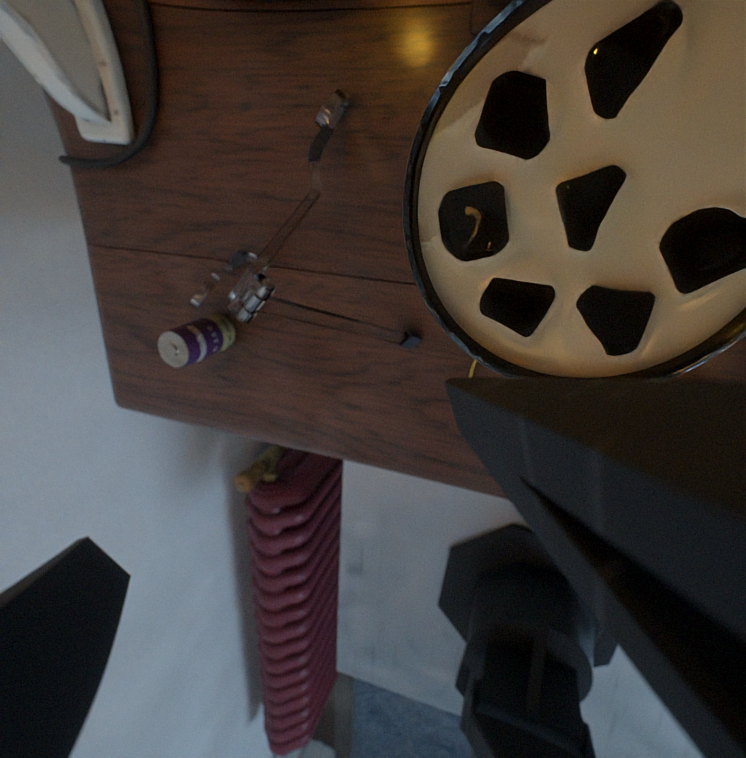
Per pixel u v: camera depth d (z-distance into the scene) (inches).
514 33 3.71
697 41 3.46
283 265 11.51
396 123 9.55
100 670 2.26
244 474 31.02
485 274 4.49
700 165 3.68
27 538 21.63
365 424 12.48
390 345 11.40
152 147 11.44
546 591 17.90
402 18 8.84
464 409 2.37
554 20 3.64
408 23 8.84
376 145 9.83
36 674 2.02
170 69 10.59
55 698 2.07
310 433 13.17
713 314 4.02
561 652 16.69
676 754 20.72
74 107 10.68
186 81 10.58
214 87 10.43
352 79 9.50
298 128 10.19
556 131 3.88
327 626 47.66
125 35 10.66
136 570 28.81
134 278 13.09
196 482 33.42
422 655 23.60
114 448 25.56
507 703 15.42
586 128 3.81
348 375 12.09
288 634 40.09
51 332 20.86
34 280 19.79
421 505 20.22
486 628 17.36
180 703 36.14
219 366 13.29
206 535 35.77
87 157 12.13
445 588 21.03
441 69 8.95
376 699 79.17
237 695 45.46
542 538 2.12
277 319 12.13
